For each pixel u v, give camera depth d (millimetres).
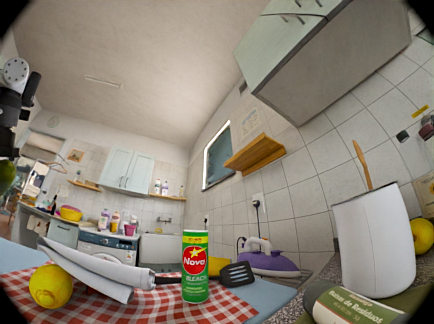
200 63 1096
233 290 231
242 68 496
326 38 182
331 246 281
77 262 96
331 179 357
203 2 564
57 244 92
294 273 260
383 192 84
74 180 1082
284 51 265
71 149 1252
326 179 374
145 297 162
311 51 229
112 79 1080
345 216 124
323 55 228
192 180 1861
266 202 607
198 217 1330
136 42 792
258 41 416
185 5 574
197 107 1632
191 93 1430
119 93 1276
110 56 834
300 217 426
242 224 713
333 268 168
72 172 1169
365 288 53
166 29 745
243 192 791
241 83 1183
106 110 1470
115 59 883
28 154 1621
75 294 78
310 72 287
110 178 1277
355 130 297
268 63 326
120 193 1491
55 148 2100
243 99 1084
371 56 163
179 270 1055
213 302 178
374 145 234
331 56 222
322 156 406
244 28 773
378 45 121
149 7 530
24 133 707
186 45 912
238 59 574
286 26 261
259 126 805
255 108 886
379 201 85
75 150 1275
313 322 56
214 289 238
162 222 1635
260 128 791
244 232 677
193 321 115
